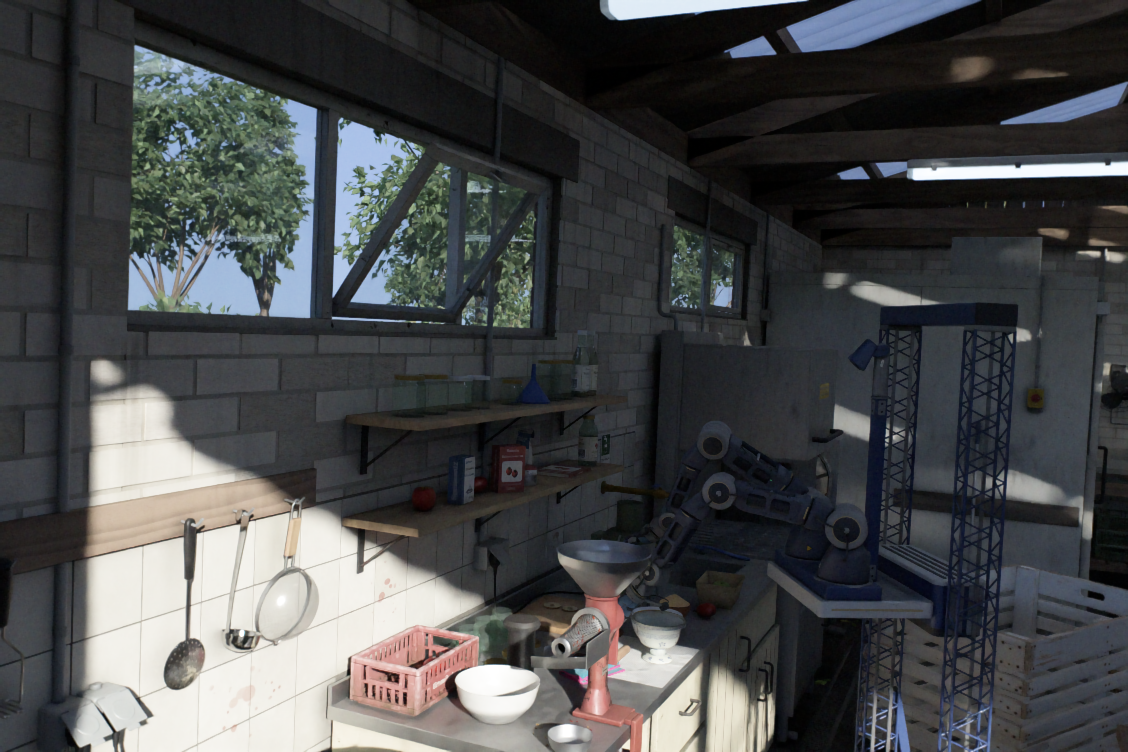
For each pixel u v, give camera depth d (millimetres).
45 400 1628
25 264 1581
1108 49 2880
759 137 4634
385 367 2529
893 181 5654
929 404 6050
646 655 2761
